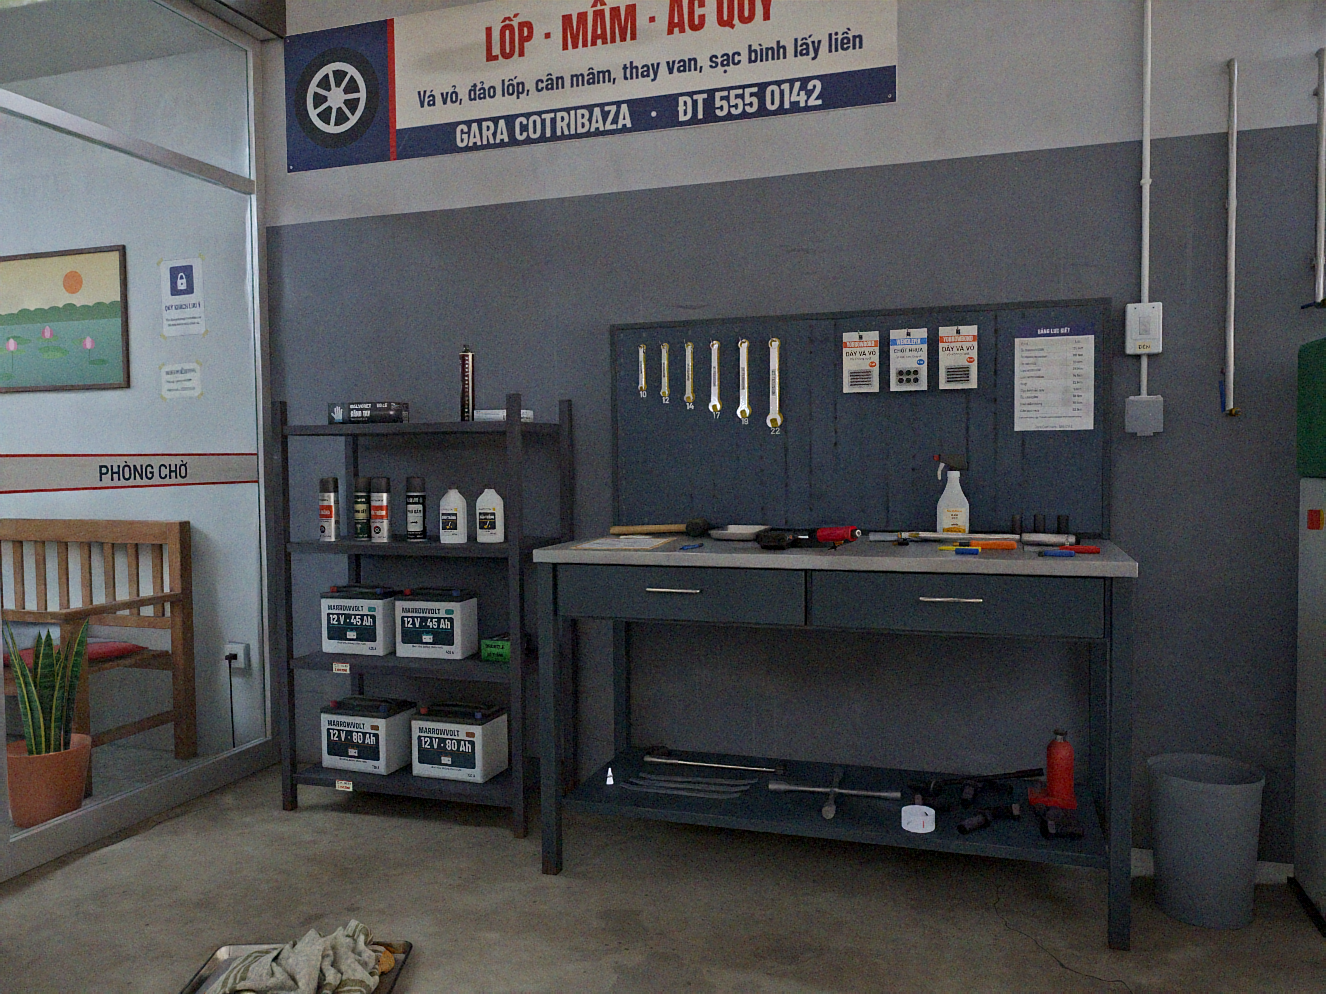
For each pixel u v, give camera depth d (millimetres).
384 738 3282
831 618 2509
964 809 2693
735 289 3220
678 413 3233
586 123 3343
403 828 3144
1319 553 2448
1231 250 2743
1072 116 2889
